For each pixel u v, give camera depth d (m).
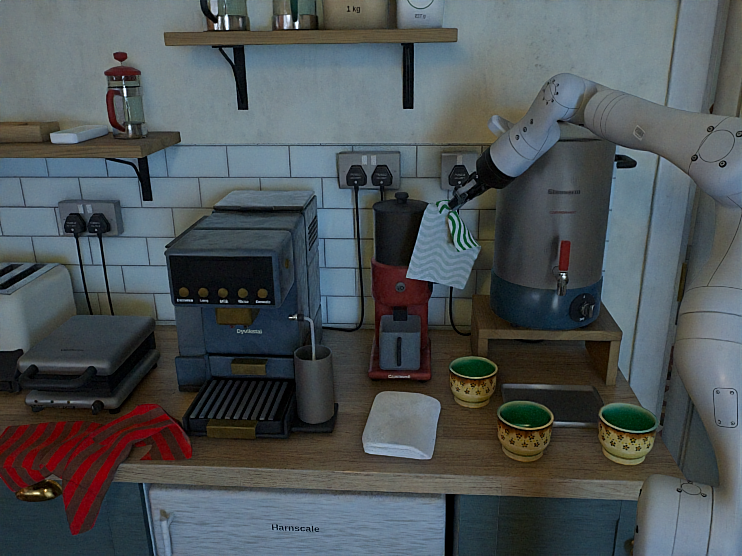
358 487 1.162
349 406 1.360
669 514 0.672
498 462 1.172
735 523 0.652
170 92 1.564
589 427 1.269
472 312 1.573
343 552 1.225
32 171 1.648
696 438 1.593
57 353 1.325
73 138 1.400
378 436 1.204
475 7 1.454
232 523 1.221
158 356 1.528
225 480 1.177
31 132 1.426
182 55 1.533
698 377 0.712
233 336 1.336
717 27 1.432
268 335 1.329
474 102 1.522
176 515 1.224
